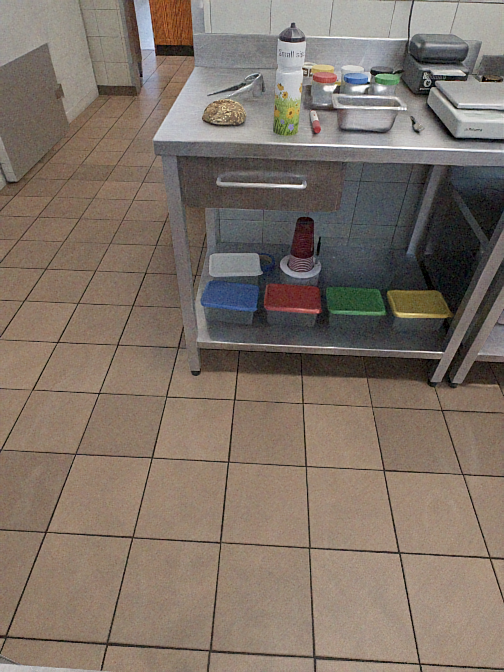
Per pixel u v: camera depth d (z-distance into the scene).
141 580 1.150
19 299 1.985
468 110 1.042
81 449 1.430
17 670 0.313
